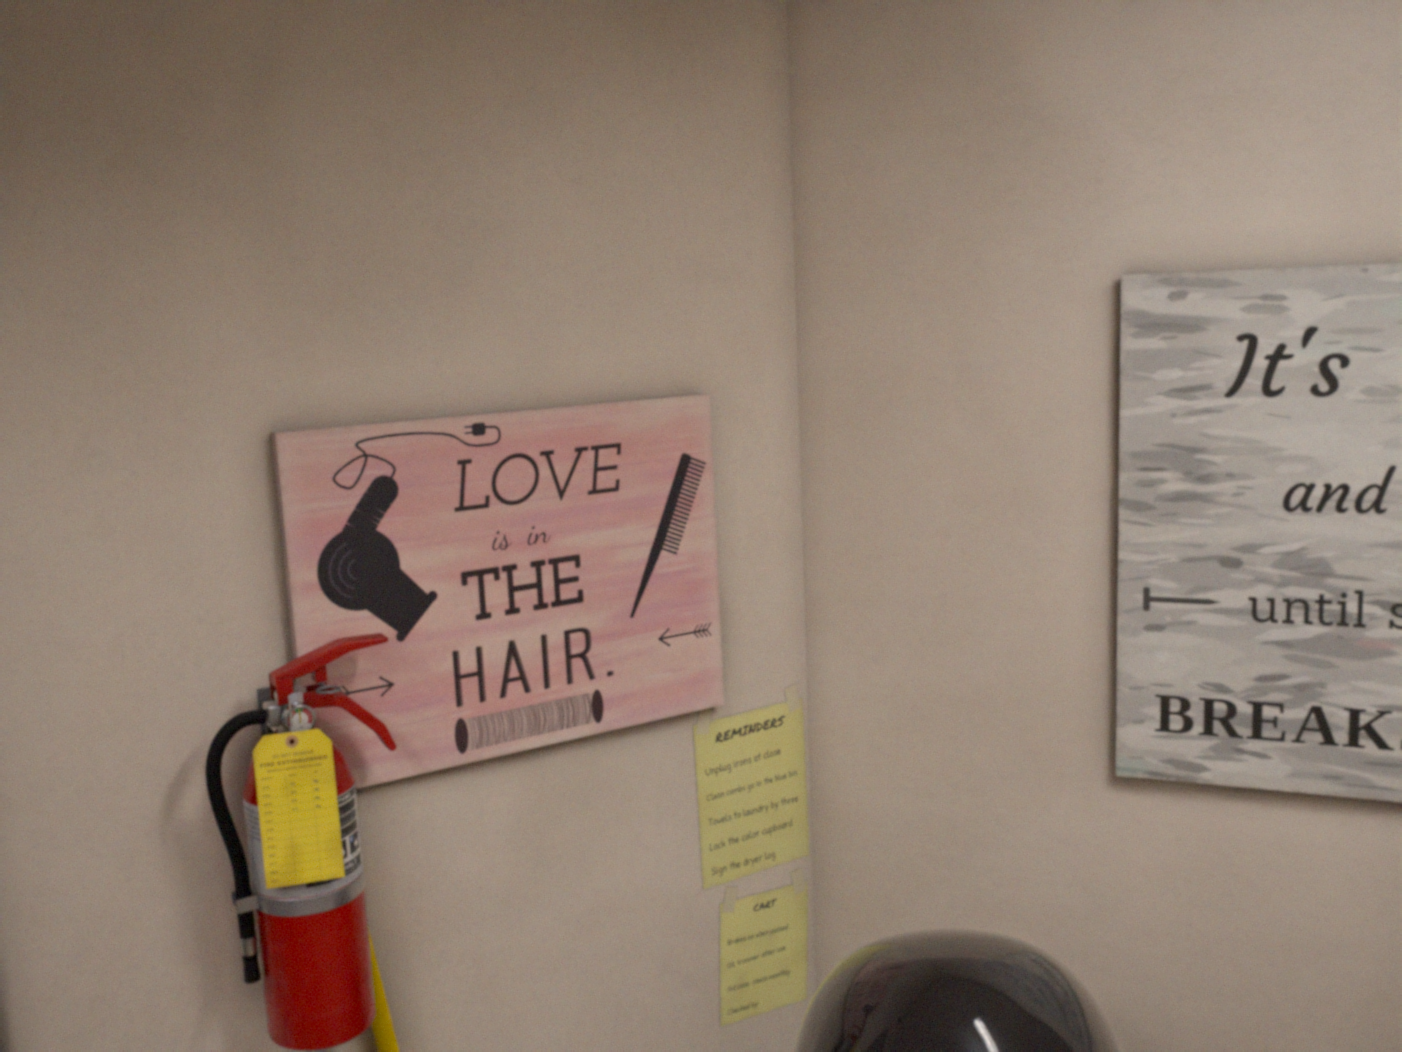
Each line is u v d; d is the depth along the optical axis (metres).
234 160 1.327
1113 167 1.526
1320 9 1.422
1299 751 1.539
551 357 1.530
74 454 1.284
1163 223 1.516
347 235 1.393
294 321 1.376
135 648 1.335
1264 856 1.594
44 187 1.243
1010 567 1.649
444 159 1.437
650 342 1.594
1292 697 1.531
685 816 1.704
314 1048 1.354
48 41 1.230
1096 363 1.569
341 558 1.409
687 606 1.639
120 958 1.364
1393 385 1.438
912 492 1.680
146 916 1.372
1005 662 1.672
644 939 1.694
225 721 1.389
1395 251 1.434
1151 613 1.574
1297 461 1.487
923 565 1.690
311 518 1.388
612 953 1.672
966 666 1.692
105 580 1.312
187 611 1.356
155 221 1.296
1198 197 1.498
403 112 1.408
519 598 1.521
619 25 1.523
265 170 1.343
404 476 1.435
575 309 1.538
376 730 1.387
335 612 1.413
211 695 1.379
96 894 1.344
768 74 1.633
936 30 1.573
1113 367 1.563
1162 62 1.488
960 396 1.636
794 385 1.709
